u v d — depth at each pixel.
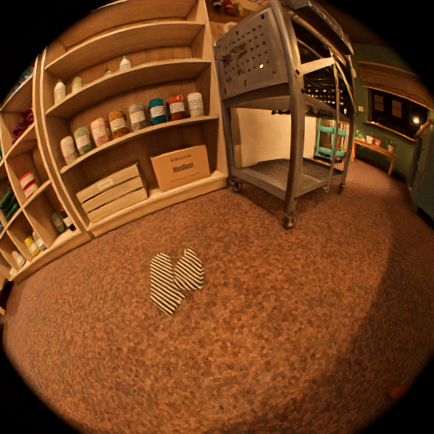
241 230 0.572
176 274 0.428
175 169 0.703
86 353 0.183
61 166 0.367
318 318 0.263
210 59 0.384
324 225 0.530
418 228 0.318
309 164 0.814
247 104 0.442
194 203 0.791
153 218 0.724
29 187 0.255
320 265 0.388
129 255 0.523
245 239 0.530
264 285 0.376
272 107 0.488
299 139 0.310
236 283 0.394
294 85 0.209
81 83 0.208
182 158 0.689
